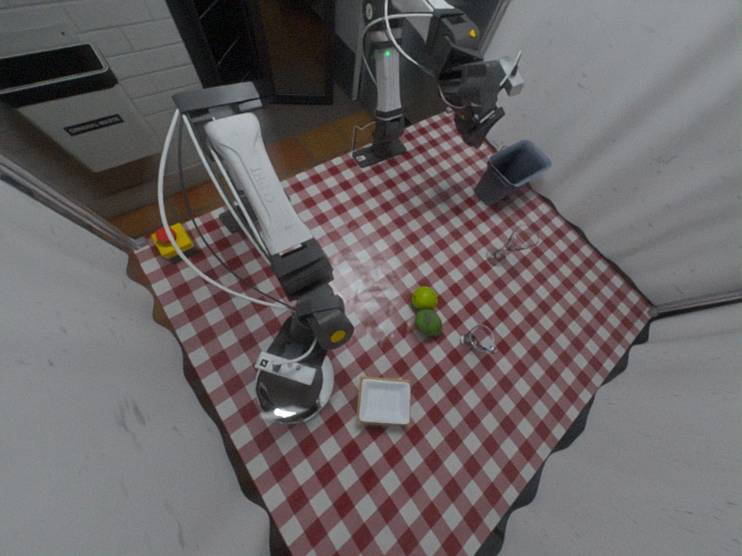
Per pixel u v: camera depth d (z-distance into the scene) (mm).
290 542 502
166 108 1139
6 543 190
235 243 706
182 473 388
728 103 553
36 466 237
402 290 734
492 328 735
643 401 602
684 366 635
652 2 569
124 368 409
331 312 362
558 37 710
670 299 814
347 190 831
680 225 713
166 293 632
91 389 335
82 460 275
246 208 706
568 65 723
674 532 391
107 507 265
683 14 544
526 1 726
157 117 1146
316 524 518
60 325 330
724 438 457
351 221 791
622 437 588
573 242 903
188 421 481
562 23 693
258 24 1436
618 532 441
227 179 328
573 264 867
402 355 667
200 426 500
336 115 1928
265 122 1794
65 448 268
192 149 1352
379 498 550
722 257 682
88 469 273
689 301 752
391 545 525
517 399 673
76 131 895
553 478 588
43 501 223
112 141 981
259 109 332
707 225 679
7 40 763
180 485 372
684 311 1165
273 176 346
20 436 239
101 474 280
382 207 828
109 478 285
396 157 917
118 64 943
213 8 1397
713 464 439
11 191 407
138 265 1315
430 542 536
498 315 753
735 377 516
